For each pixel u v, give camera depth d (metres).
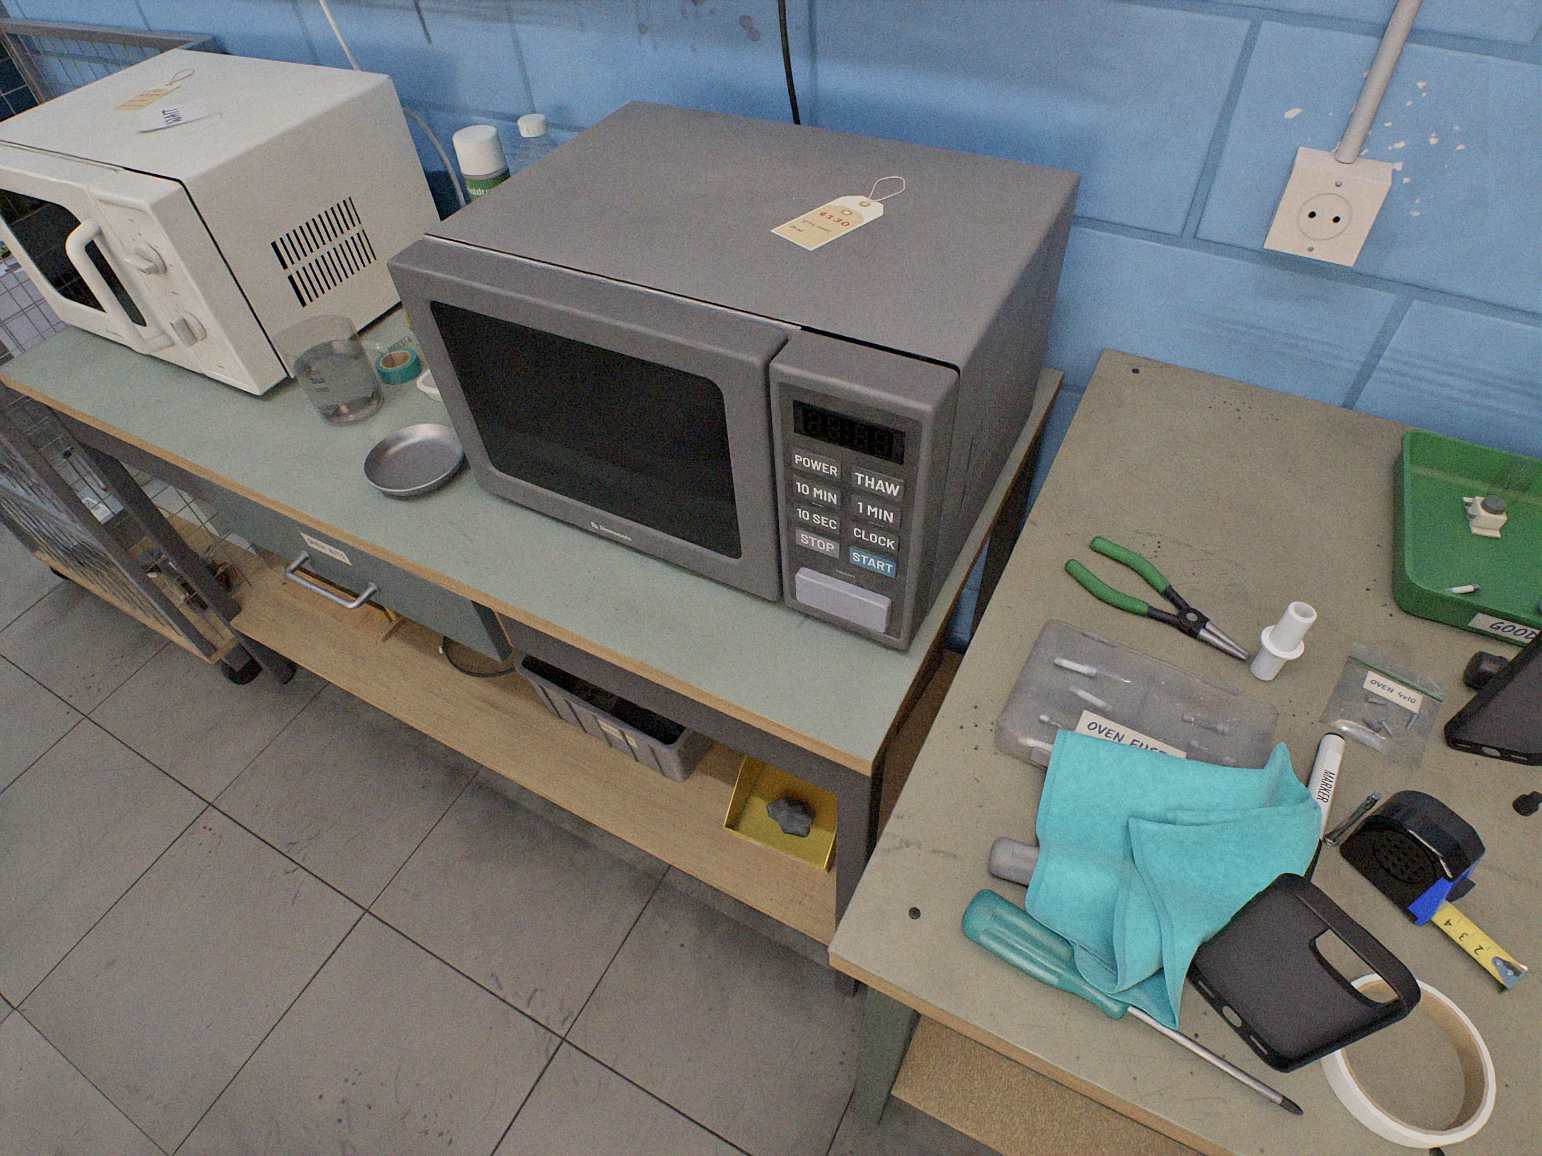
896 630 0.674
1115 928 0.476
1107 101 0.741
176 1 1.208
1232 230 0.765
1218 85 0.691
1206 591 0.683
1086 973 0.462
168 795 1.490
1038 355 0.799
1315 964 0.401
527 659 1.247
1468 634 0.642
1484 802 0.552
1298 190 0.680
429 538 0.820
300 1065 1.191
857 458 0.560
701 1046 1.192
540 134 0.978
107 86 1.028
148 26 1.278
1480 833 0.538
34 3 1.372
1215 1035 0.471
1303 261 0.756
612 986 1.251
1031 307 0.678
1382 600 0.668
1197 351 0.864
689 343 0.558
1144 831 0.523
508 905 1.338
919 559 0.603
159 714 1.607
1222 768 0.520
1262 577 0.690
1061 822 0.556
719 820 1.197
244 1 1.145
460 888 1.360
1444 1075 0.449
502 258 0.648
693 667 0.706
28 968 1.290
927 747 0.603
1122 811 0.539
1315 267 0.755
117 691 1.648
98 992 1.264
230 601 1.468
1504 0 0.565
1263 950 0.431
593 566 0.786
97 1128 1.139
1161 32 0.684
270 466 0.905
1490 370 0.738
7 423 1.132
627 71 0.947
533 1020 1.225
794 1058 1.176
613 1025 1.215
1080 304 0.890
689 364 0.571
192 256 0.841
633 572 0.779
